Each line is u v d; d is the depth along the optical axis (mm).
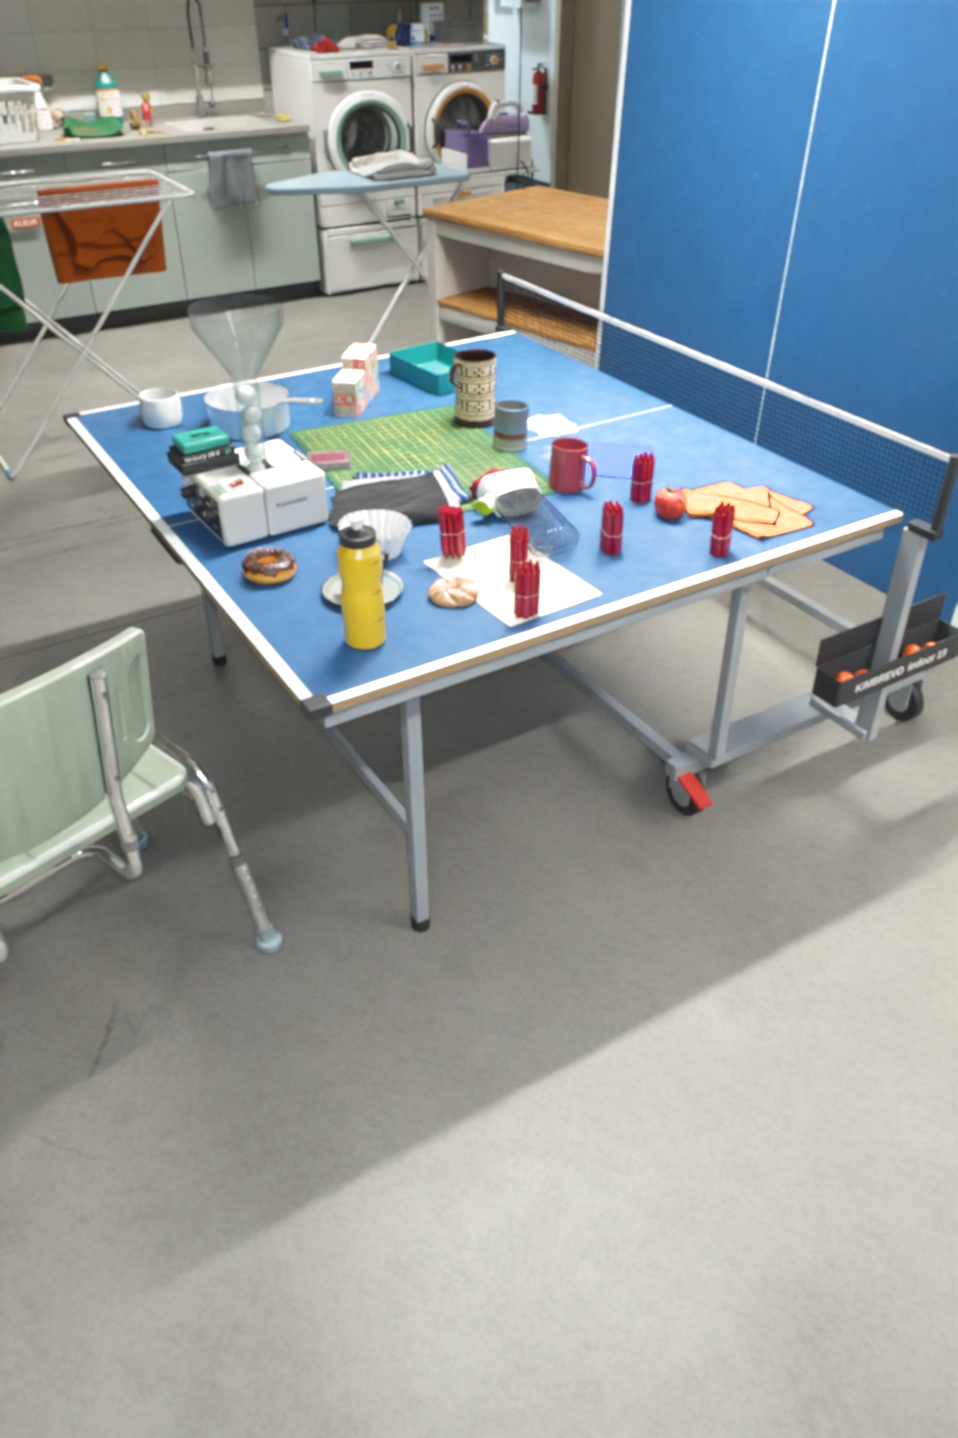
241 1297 1748
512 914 2419
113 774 1738
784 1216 1854
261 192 5959
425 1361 1669
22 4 5493
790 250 2788
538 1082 2068
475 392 2662
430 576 2103
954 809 2703
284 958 2318
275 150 5830
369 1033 2160
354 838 2622
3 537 3920
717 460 2552
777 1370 1659
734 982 2262
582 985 2256
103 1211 1865
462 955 2323
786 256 2804
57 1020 2189
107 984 2263
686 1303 1738
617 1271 1779
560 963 2304
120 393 5127
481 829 2647
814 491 2410
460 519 2106
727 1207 1867
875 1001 2222
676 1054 2118
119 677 1680
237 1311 1730
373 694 1798
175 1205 1873
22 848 1679
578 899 2456
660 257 3199
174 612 3490
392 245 6473
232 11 5984
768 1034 2156
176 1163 1936
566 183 8879
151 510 2344
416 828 2205
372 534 1786
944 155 2367
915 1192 1889
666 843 2605
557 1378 1650
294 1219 1851
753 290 2930
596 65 8268
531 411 2815
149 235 4116
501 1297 1746
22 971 2292
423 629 1945
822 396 2829
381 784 2341
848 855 2570
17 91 5228
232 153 5722
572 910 2428
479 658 1882
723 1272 1778
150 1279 1771
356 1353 1679
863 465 2778
